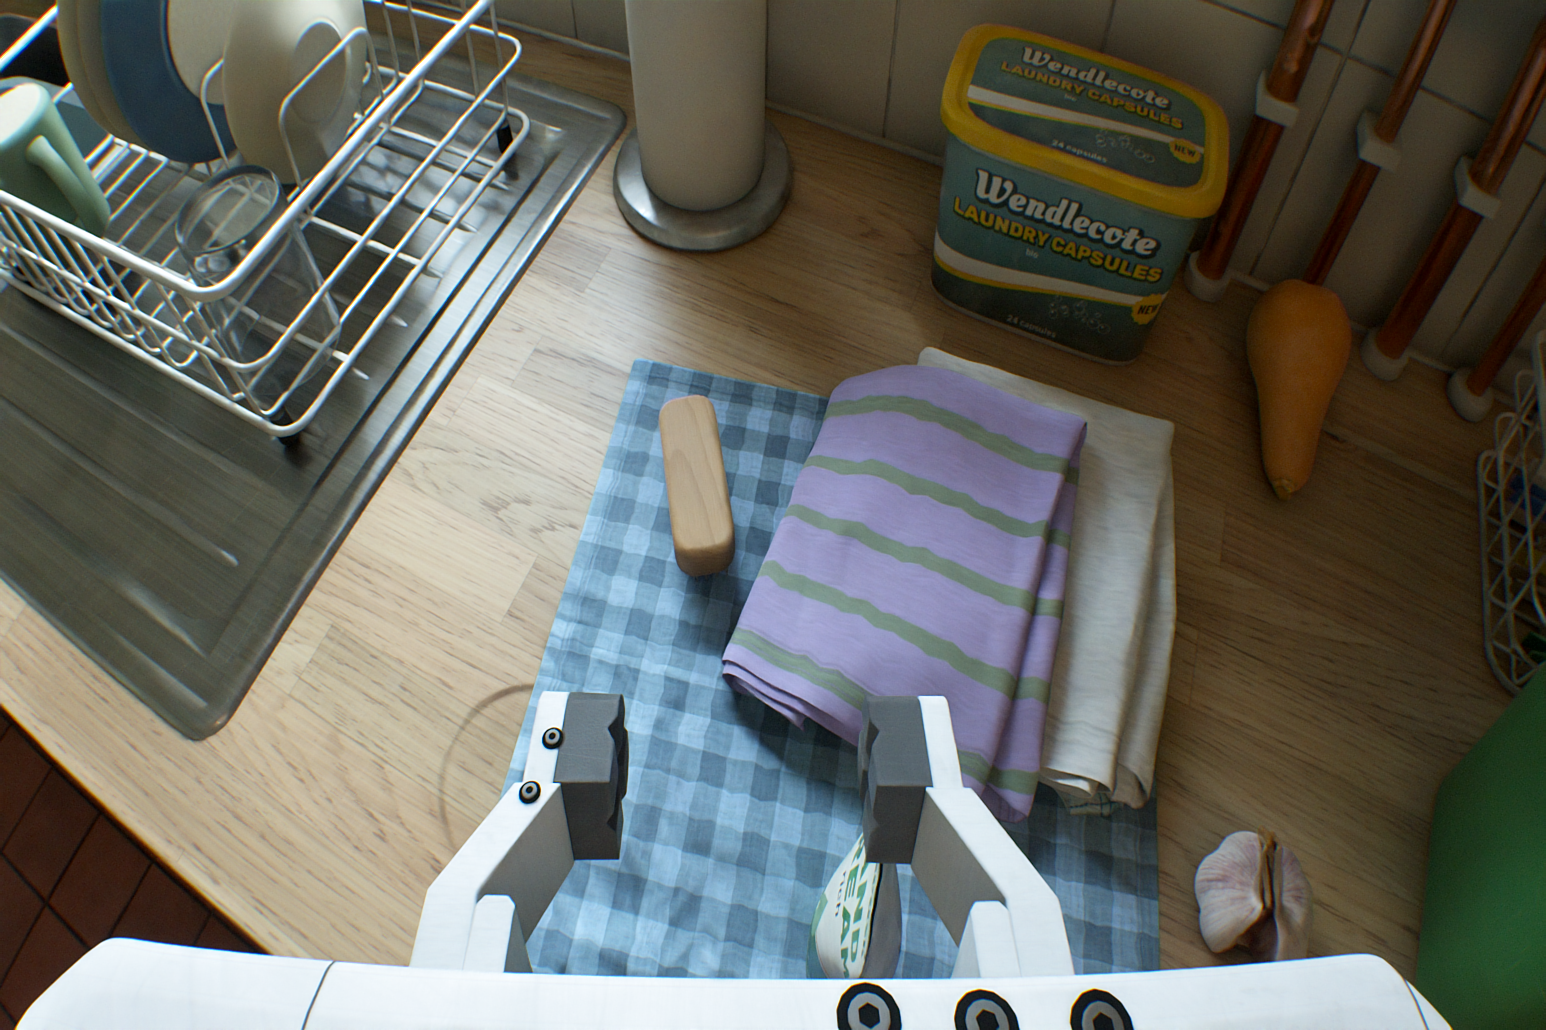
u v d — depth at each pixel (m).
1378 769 0.433
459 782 0.437
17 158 0.537
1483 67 0.441
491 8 0.617
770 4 0.648
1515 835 0.330
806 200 0.649
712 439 0.494
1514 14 0.413
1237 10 0.501
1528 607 0.477
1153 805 0.426
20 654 0.472
